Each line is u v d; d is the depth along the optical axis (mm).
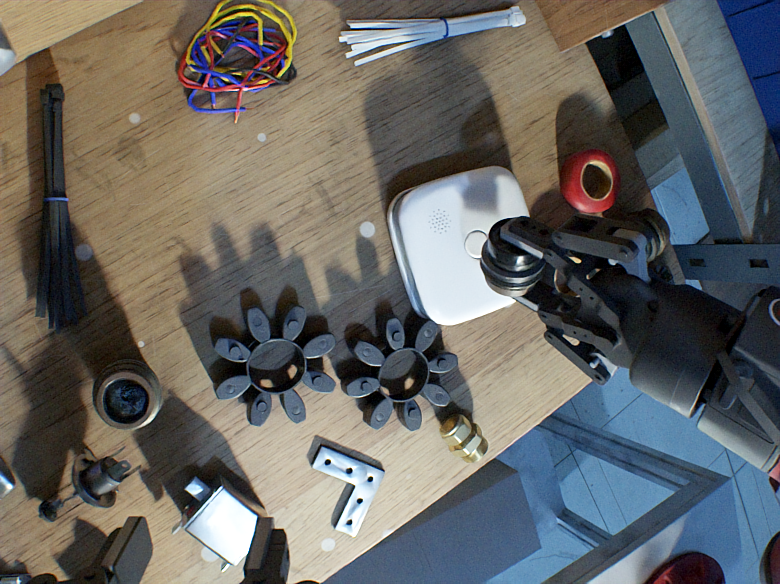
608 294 387
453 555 1205
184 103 431
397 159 494
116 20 408
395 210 484
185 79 422
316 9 463
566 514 1417
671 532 826
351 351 477
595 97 563
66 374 411
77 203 408
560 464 1593
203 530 424
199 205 440
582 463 1620
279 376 469
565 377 567
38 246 400
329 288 480
